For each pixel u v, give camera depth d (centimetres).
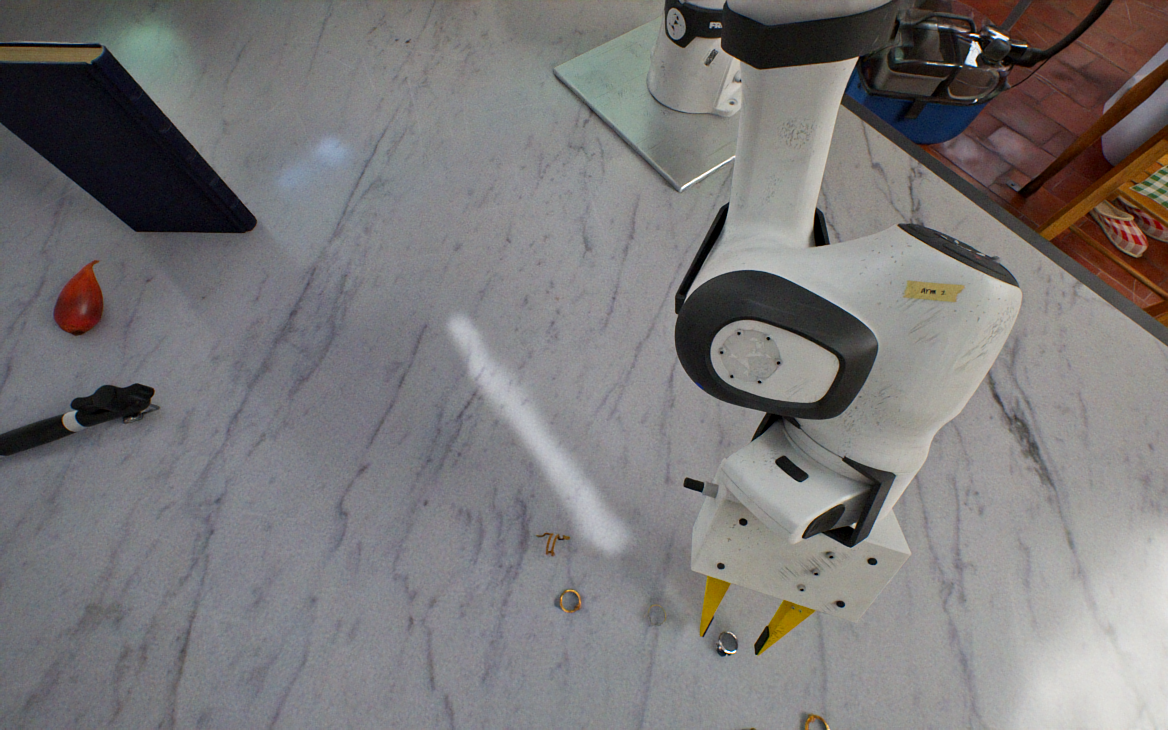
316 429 56.8
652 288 64.6
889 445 29.5
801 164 34.0
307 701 46.3
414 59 82.4
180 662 47.5
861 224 69.0
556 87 79.9
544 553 51.6
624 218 69.2
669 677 47.2
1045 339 61.9
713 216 69.5
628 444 56.3
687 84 73.0
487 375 59.6
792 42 25.7
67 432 54.4
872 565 36.0
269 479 54.5
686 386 59.1
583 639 48.4
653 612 49.4
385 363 60.2
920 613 49.5
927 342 26.1
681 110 76.0
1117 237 174.3
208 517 52.9
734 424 57.3
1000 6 230.9
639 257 66.6
